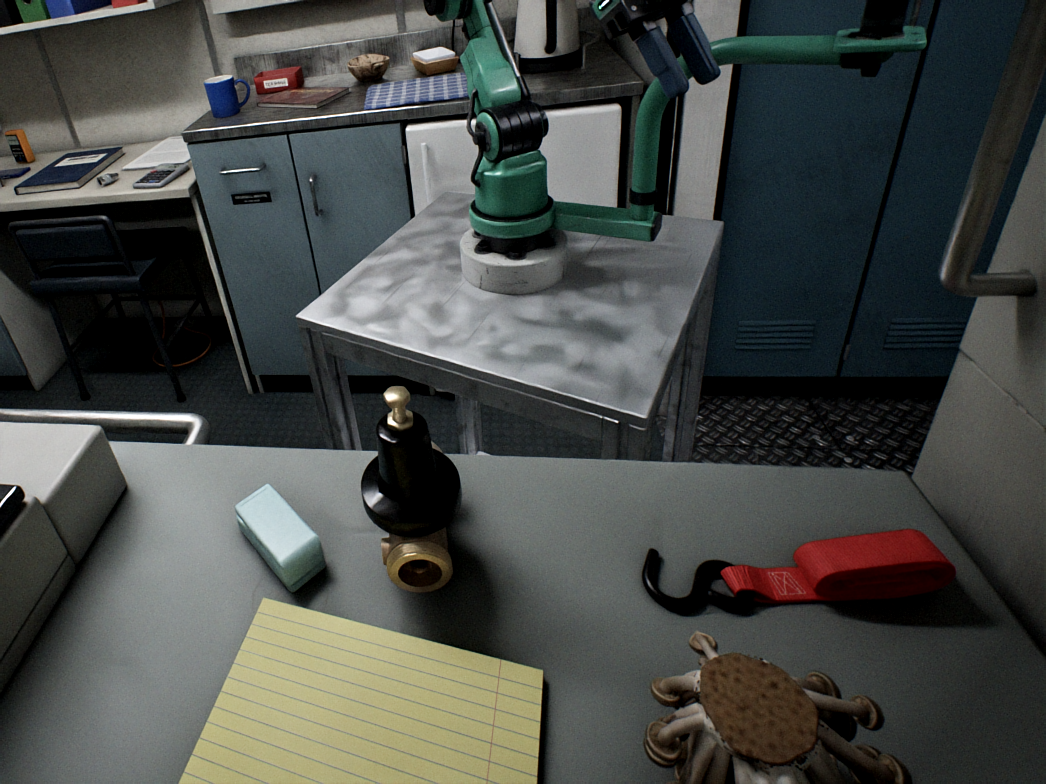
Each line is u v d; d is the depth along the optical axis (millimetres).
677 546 476
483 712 393
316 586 498
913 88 1201
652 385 629
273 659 445
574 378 658
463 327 771
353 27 1825
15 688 465
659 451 1539
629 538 489
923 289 1371
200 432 694
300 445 1766
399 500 455
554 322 749
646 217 750
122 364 2285
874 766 288
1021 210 411
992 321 440
